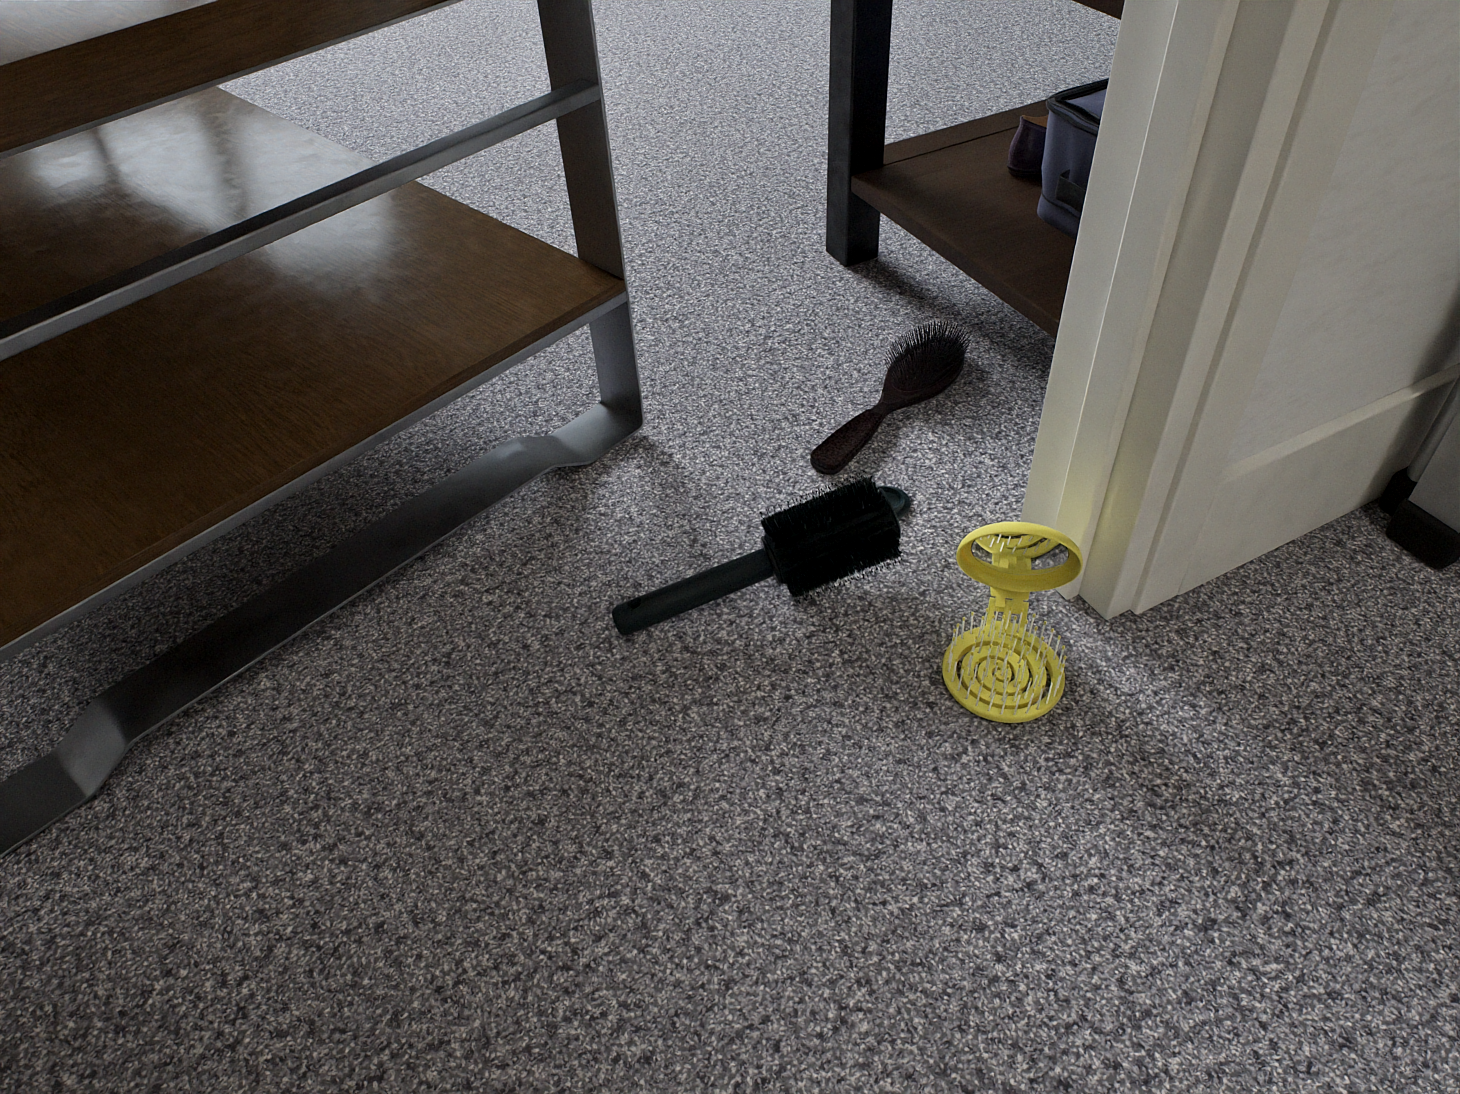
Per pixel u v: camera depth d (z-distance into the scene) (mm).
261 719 772
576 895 663
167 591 870
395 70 1685
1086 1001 603
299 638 827
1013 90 1524
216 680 762
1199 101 551
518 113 737
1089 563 796
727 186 1347
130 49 537
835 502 803
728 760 729
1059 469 788
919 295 1144
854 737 738
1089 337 707
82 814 721
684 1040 597
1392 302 720
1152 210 603
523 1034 603
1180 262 614
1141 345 659
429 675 795
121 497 706
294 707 779
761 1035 597
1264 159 555
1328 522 870
